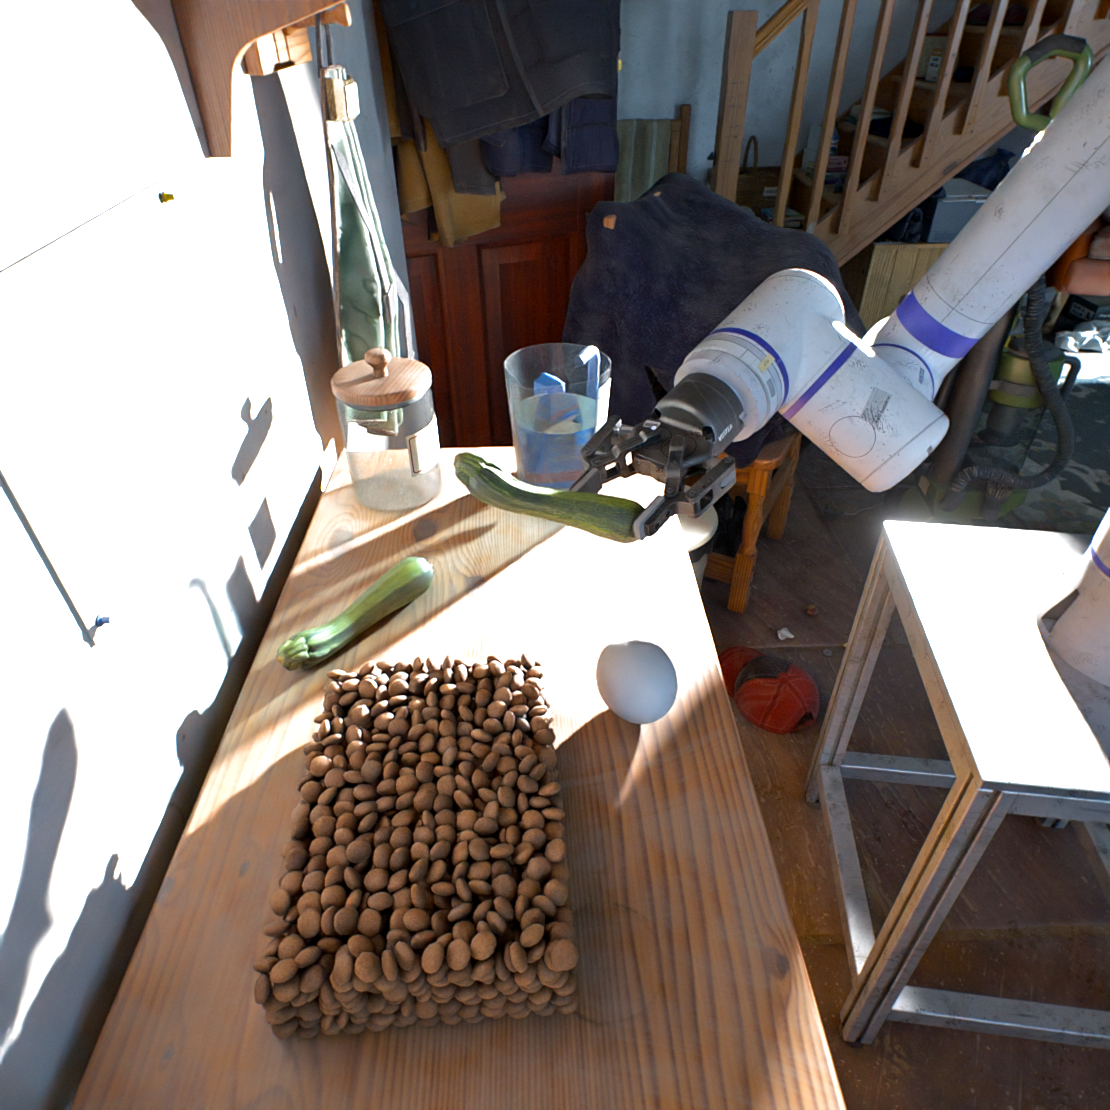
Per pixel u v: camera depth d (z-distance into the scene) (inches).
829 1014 46.53
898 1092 43.18
